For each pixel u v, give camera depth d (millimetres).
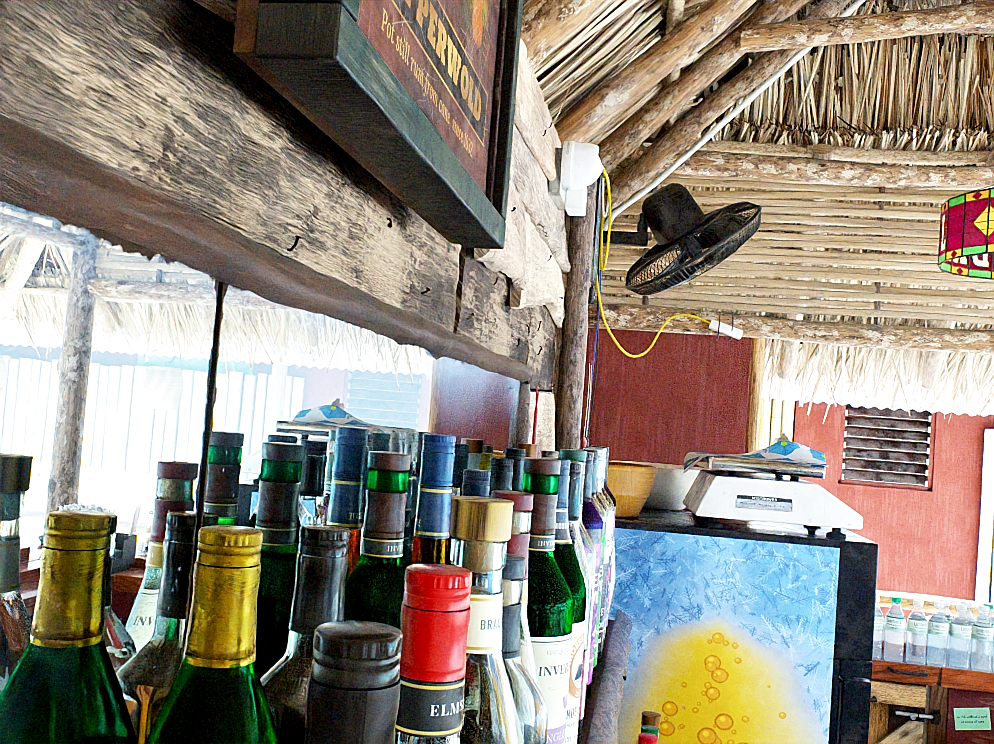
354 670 333
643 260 3015
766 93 3579
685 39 2541
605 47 2519
